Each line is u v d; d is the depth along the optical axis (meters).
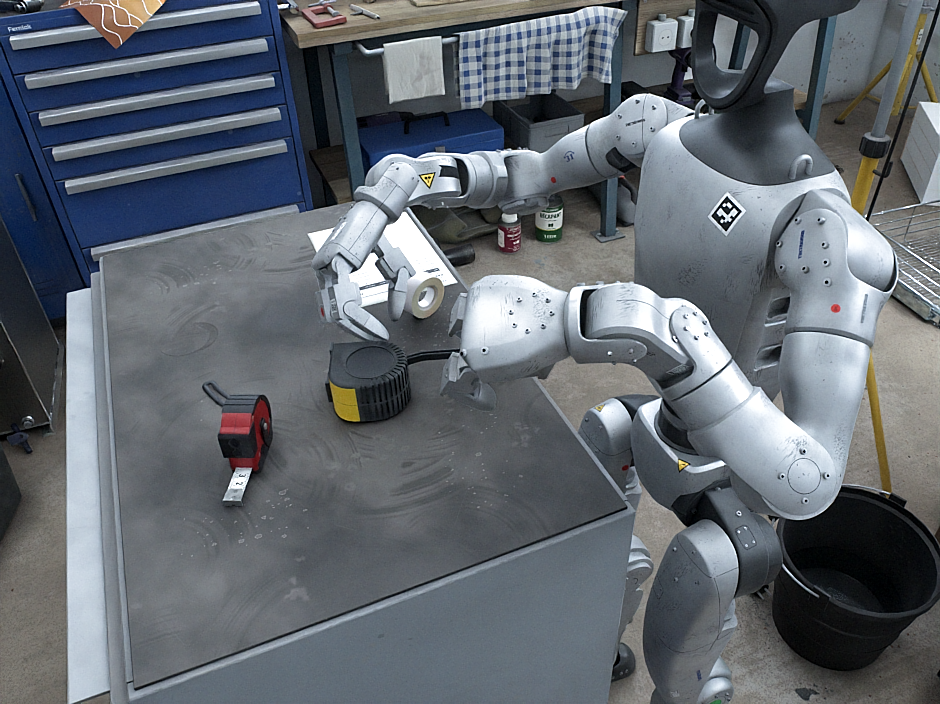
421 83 2.080
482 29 2.071
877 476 1.878
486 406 0.675
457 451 0.764
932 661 1.498
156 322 0.948
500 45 2.114
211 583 0.649
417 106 2.937
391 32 2.043
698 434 0.591
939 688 1.454
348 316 0.784
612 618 0.803
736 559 0.869
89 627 0.651
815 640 1.445
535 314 0.596
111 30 1.833
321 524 0.696
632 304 0.571
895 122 3.572
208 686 0.601
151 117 2.018
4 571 1.718
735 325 0.721
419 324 0.931
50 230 2.227
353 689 0.685
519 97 2.209
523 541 0.676
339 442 0.778
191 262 1.056
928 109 3.038
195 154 2.122
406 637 0.671
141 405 0.828
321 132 2.660
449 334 0.680
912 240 2.699
